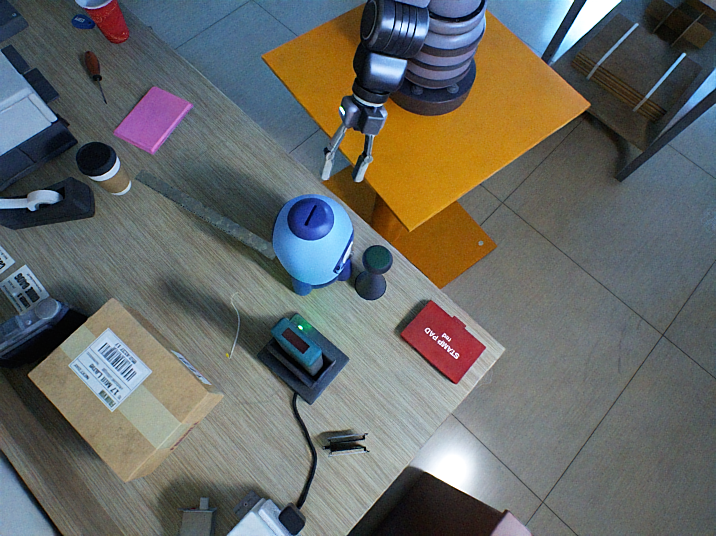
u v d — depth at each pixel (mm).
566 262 1834
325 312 804
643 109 1816
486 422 1603
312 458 720
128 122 917
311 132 1999
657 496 1540
